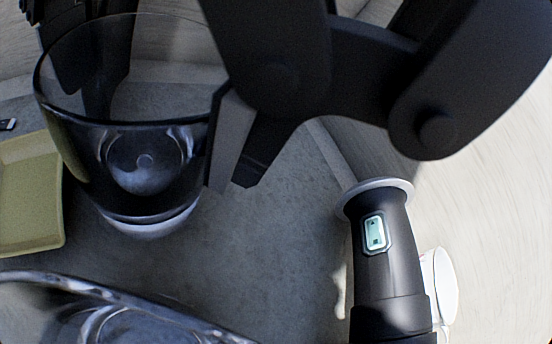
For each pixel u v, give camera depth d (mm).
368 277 104
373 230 123
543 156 55
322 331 114
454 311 106
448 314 109
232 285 108
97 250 75
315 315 120
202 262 108
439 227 166
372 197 140
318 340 108
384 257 105
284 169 192
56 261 54
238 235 131
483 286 106
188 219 119
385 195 137
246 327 95
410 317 68
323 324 118
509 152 95
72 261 62
